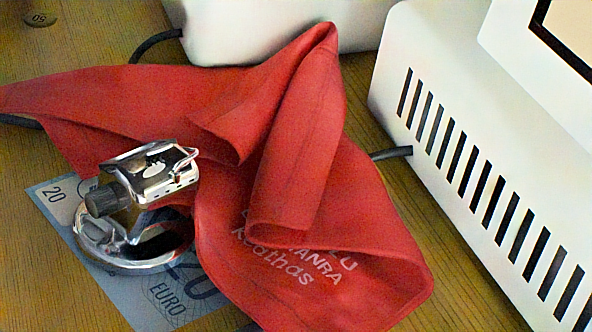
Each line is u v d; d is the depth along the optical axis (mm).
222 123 538
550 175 403
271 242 476
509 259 433
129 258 460
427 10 507
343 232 469
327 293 447
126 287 457
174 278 462
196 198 463
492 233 445
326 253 466
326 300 444
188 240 472
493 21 467
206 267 451
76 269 466
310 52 557
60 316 442
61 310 445
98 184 456
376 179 490
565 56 419
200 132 549
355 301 446
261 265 464
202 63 594
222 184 516
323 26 570
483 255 455
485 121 439
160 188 432
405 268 465
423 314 446
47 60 618
